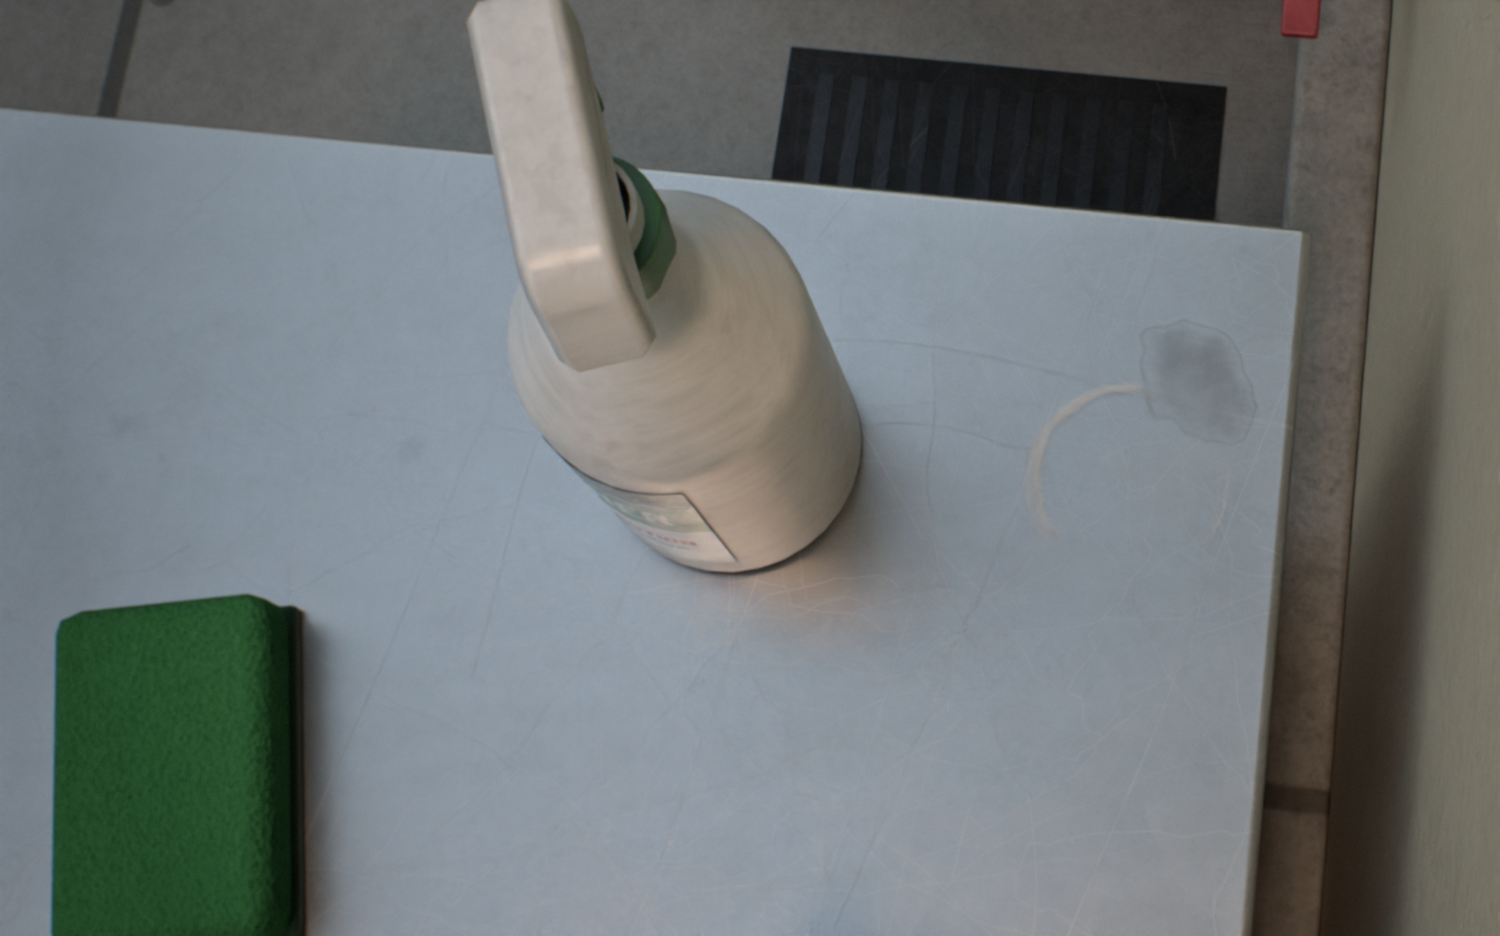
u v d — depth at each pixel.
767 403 0.657
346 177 0.827
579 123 0.546
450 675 0.779
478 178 0.826
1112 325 0.809
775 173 1.787
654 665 0.779
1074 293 0.812
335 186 0.826
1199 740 0.770
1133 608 0.782
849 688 0.776
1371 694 1.008
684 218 0.644
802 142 1.793
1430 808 0.742
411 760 0.771
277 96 1.810
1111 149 1.789
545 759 0.771
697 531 0.721
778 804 0.766
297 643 0.777
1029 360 0.806
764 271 0.657
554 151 0.543
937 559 0.788
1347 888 1.035
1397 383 1.030
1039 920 0.755
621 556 0.789
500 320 0.812
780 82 1.808
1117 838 0.762
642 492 0.673
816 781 0.768
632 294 0.552
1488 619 0.646
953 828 0.764
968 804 0.766
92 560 0.791
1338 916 1.071
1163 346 0.807
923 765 0.769
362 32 1.824
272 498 0.796
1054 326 0.809
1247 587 0.784
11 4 1.833
